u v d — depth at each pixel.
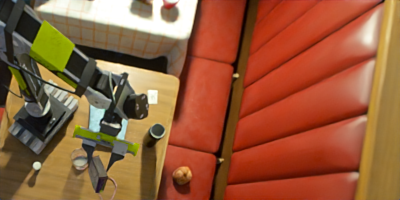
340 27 0.738
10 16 0.382
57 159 0.882
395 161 0.581
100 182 0.549
